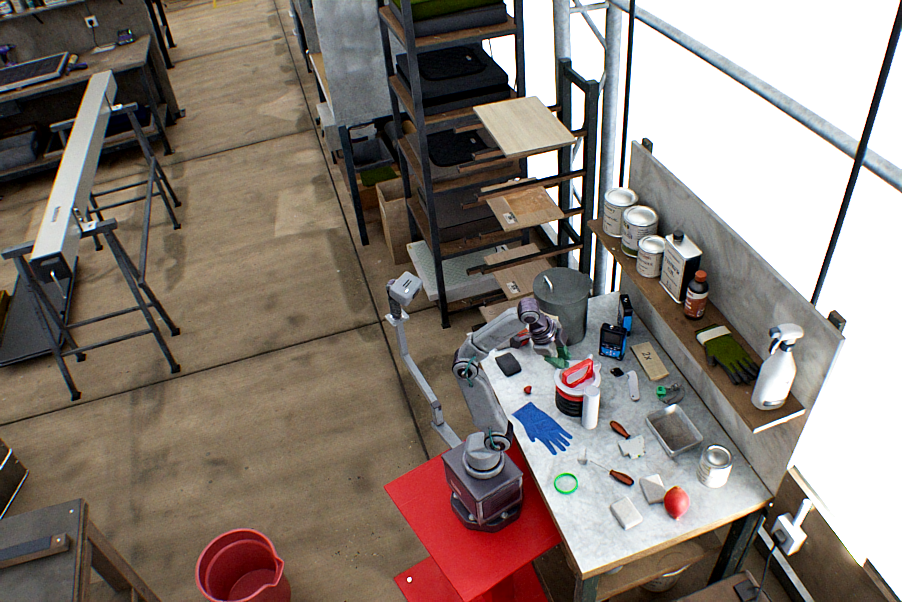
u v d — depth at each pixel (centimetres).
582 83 238.2
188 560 282.9
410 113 310.9
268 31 792.2
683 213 200.3
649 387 224.1
